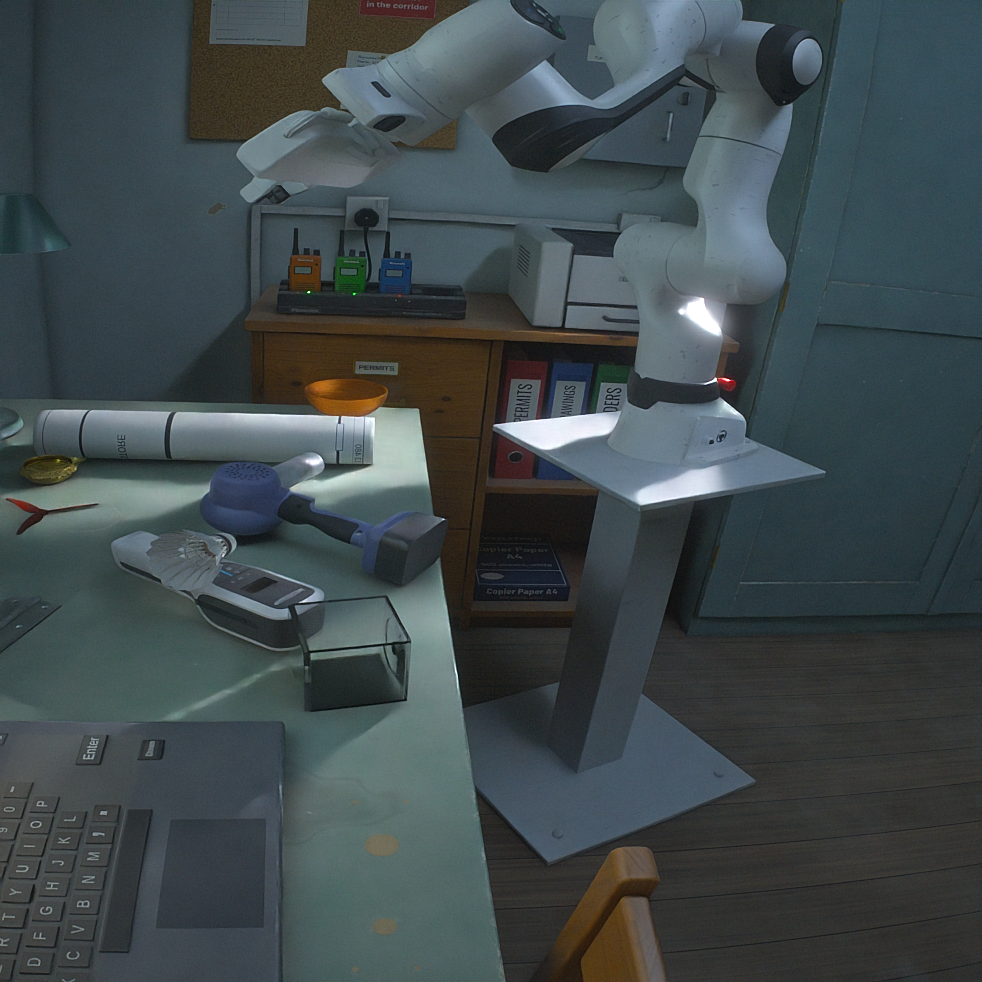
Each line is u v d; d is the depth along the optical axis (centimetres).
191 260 195.1
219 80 173.3
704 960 120.9
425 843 57.4
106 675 72.1
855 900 132.8
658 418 124.5
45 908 46.9
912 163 153.4
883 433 184.1
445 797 61.9
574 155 80.9
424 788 62.6
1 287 170.8
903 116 148.5
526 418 185.7
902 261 163.8
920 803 156.3
